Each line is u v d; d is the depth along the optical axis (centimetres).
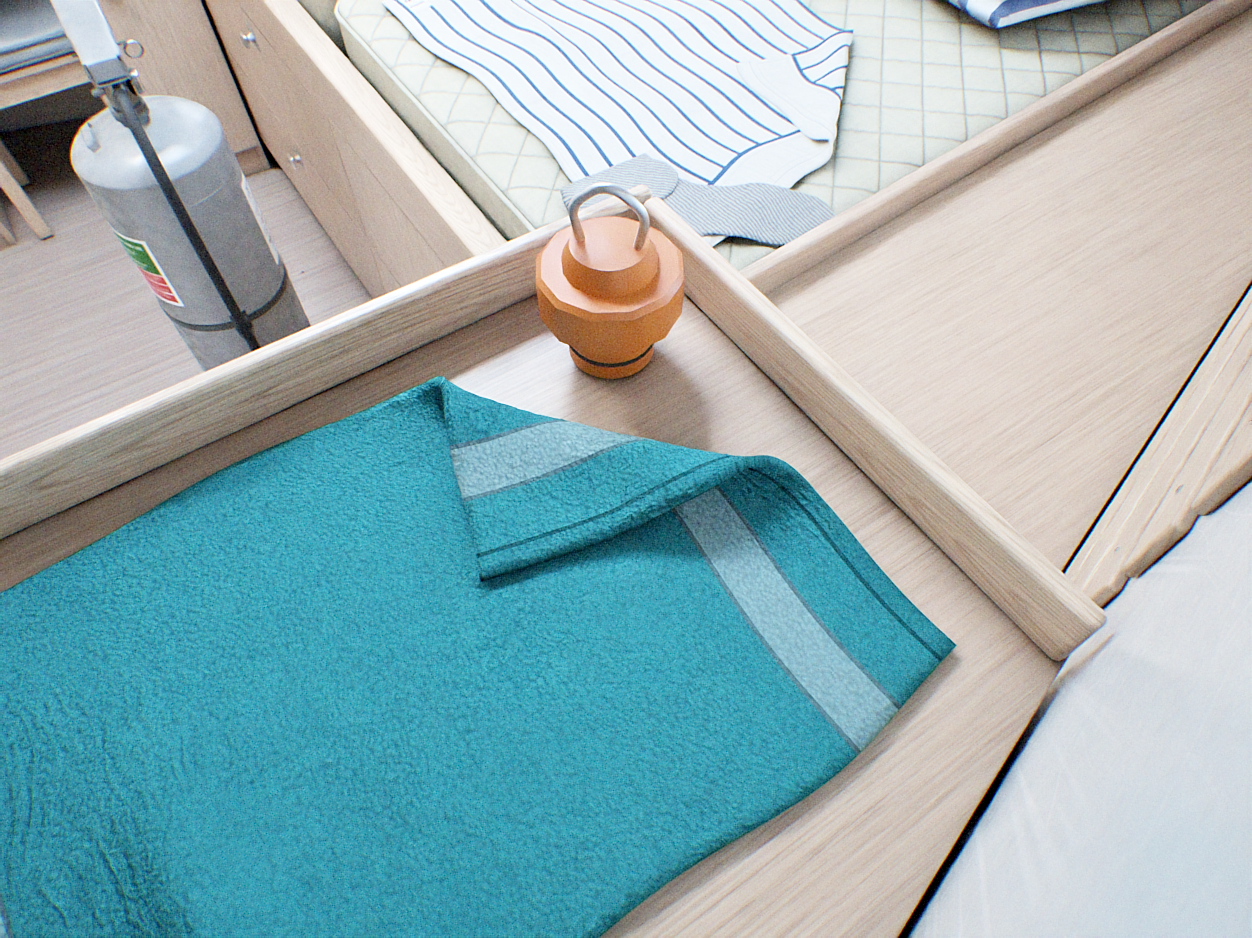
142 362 168.9
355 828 32.5
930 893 32.8
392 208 114.4
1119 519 48.8
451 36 101.7
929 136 91.2
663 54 99.3
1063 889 20.2
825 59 97.4
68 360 169.3
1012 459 67.8
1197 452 39.5
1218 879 14.0
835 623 37.3
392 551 39.4
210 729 34.6
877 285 79.3
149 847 31.2
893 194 81.8
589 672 36.0
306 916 30.3
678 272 41.5
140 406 40.0
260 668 36.2
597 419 44.5
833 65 95.9
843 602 37.8
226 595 38.2
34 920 30.7
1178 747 19.5
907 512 40.6
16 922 30.7
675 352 47.2
